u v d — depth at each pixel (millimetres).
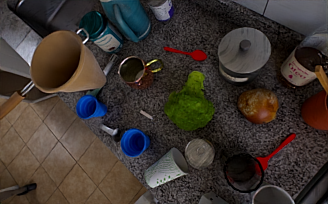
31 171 1779
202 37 609
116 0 502
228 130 533
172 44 635
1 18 916
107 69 662
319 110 391
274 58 535
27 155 1830
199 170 534
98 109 593
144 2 702
